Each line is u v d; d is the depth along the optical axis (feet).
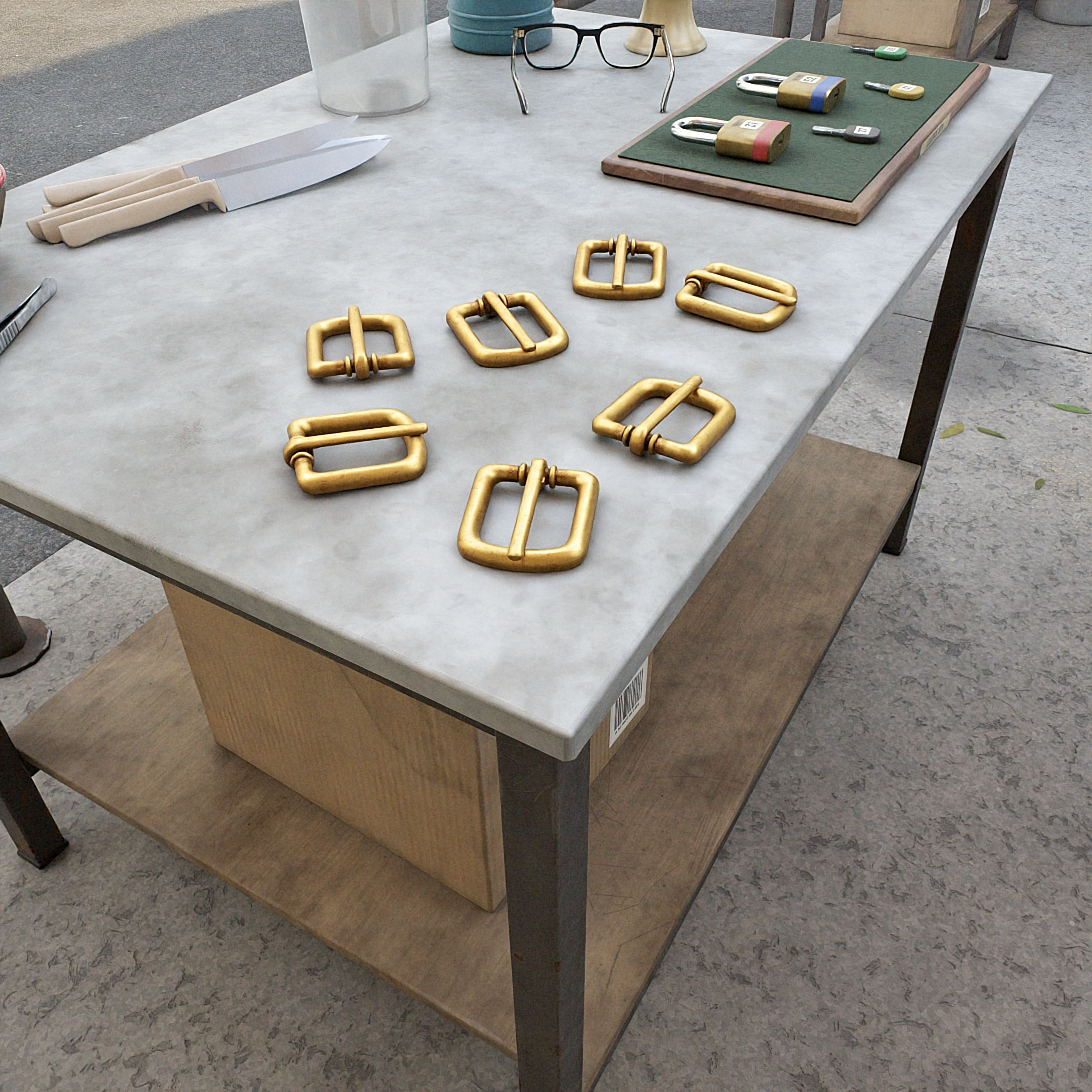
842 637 3.902
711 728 2.988
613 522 1.527
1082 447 4.825
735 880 3.127
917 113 2.759
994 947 2.957
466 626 1.364
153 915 3.062
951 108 2.813
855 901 3.070
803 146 2.582
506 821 1.513
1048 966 2.912
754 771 2.872
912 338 5.622
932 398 3.787
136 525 1.534
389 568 1.454
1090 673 3.750
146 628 3.328
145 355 1.916
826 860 3.176
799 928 3.006
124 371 1.873
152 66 9.675
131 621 4.011
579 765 1.445
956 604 4.032
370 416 1.704
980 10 8.600
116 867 3.186
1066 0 10.225
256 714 2.686
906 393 5.200
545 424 1.727
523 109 2.916
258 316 2.027
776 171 2.457
